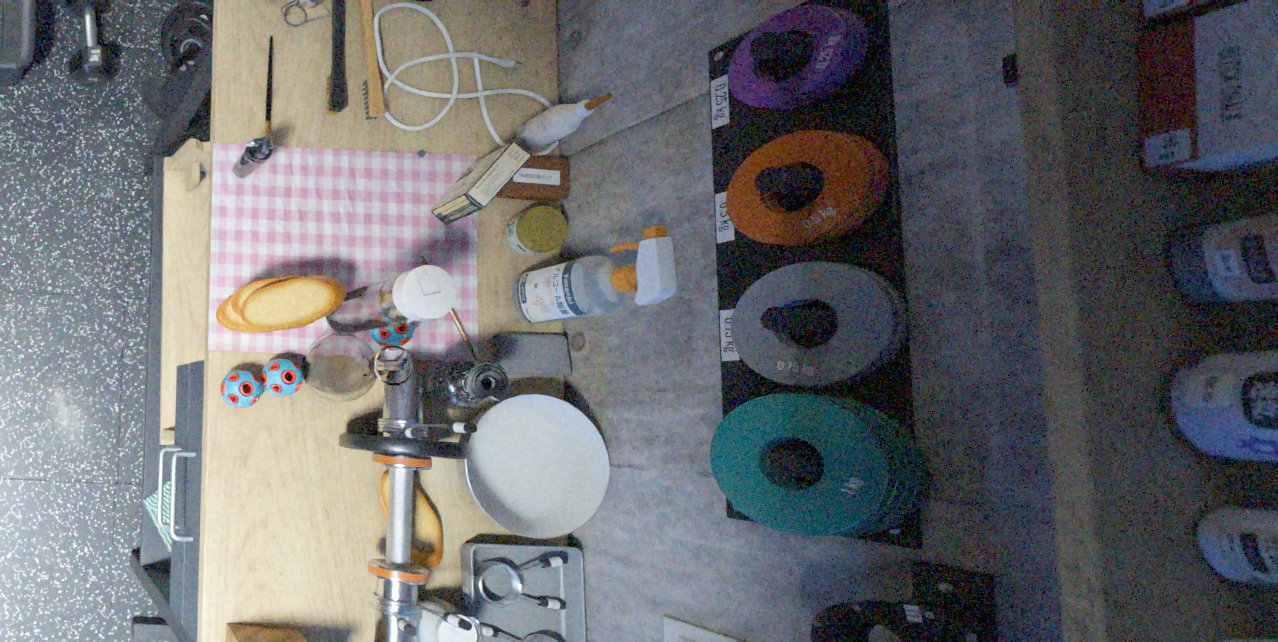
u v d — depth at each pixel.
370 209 1.052
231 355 1.034
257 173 1.057
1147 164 0.440
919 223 0.638
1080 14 0.453
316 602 1.003
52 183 1.877
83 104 1.897
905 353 0.639
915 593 0.622
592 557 0.980
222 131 1.065
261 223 1.050
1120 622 0.419
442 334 1.035
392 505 0.932
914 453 0.621
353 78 1.072
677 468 0.860
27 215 1.870
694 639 0.822
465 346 1.034
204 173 1.687
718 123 0.823
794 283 0.705
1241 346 0.434
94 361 1.835
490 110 1.068
